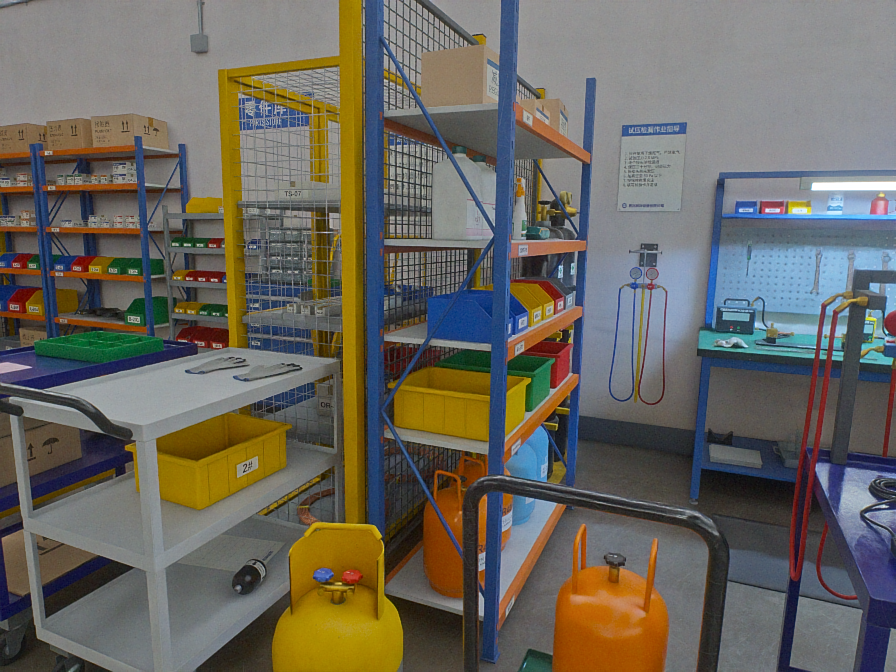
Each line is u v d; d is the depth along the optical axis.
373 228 1.803
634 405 3.757
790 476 2.938
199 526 1.609
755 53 3.221
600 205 3.660
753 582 2.307
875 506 1.175
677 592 2.245
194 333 4.841
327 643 1.286
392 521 2.534
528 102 2.131
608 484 3.214
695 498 2.983
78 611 1.754
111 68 5.077
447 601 1.973
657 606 1.250
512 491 0.889
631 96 3.499
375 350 1.864
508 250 1.661
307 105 2.617
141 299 4.913
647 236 3.579
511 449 1.854
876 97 3.039
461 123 1.868
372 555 1.459
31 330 5.343
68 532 1.530
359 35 1.772
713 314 3.498
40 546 2.092
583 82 3.593
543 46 3.653
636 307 3.664
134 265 4.758
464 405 1.877
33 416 1.516
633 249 3.621
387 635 1.348
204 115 4.756
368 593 1.436
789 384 3.394
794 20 3.129
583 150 2.492
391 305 2.443
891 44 2.982
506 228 1.641
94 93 5.199
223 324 4.997
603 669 1.210
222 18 4.553
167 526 1.605
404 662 1.856
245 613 1.764
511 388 2.098
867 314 3.163
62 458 2.002
